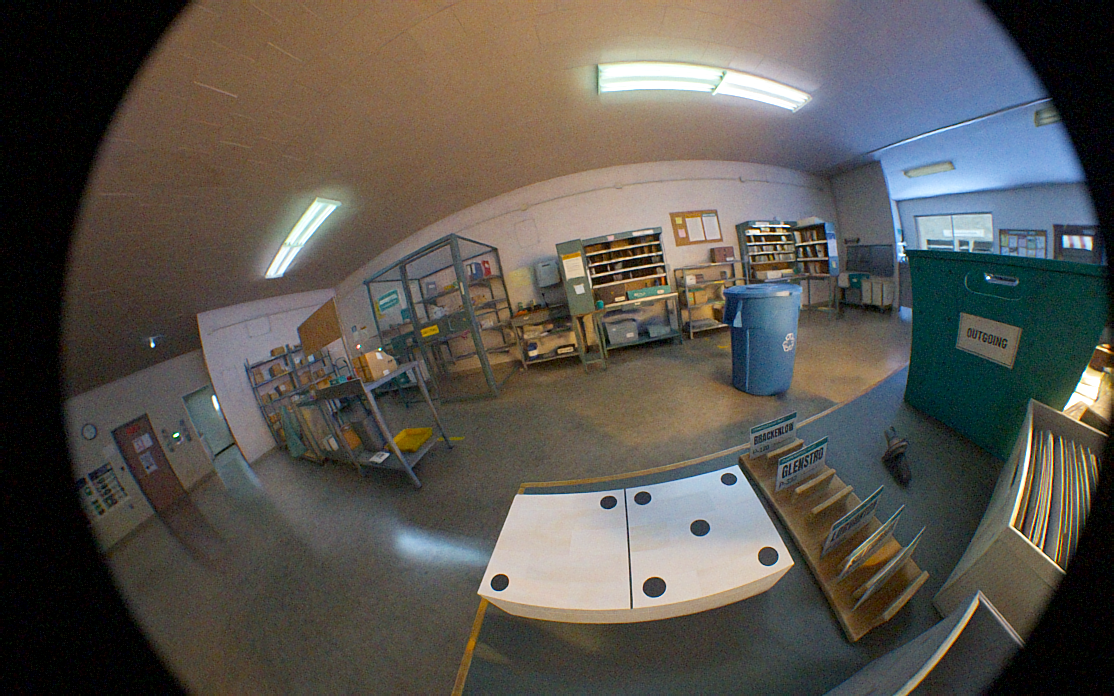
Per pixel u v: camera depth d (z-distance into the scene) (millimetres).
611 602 105
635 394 2162
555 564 144
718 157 2767
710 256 3413
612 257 3328
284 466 1310
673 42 711
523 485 328
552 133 1974
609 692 52
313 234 1613
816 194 2770
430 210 2889
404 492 1236
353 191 1477
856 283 2650
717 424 1433
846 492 122
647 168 3051
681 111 1673
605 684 60
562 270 2594
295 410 1392
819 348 1924
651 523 168
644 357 3085
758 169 2831
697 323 3407
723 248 3108
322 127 511
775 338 1367
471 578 671
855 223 2409
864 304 2512
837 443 209
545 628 118
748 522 134
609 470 1298
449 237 2217
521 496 228
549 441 1714
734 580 94
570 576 131
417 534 889
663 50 815
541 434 1829
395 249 3534
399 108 851
